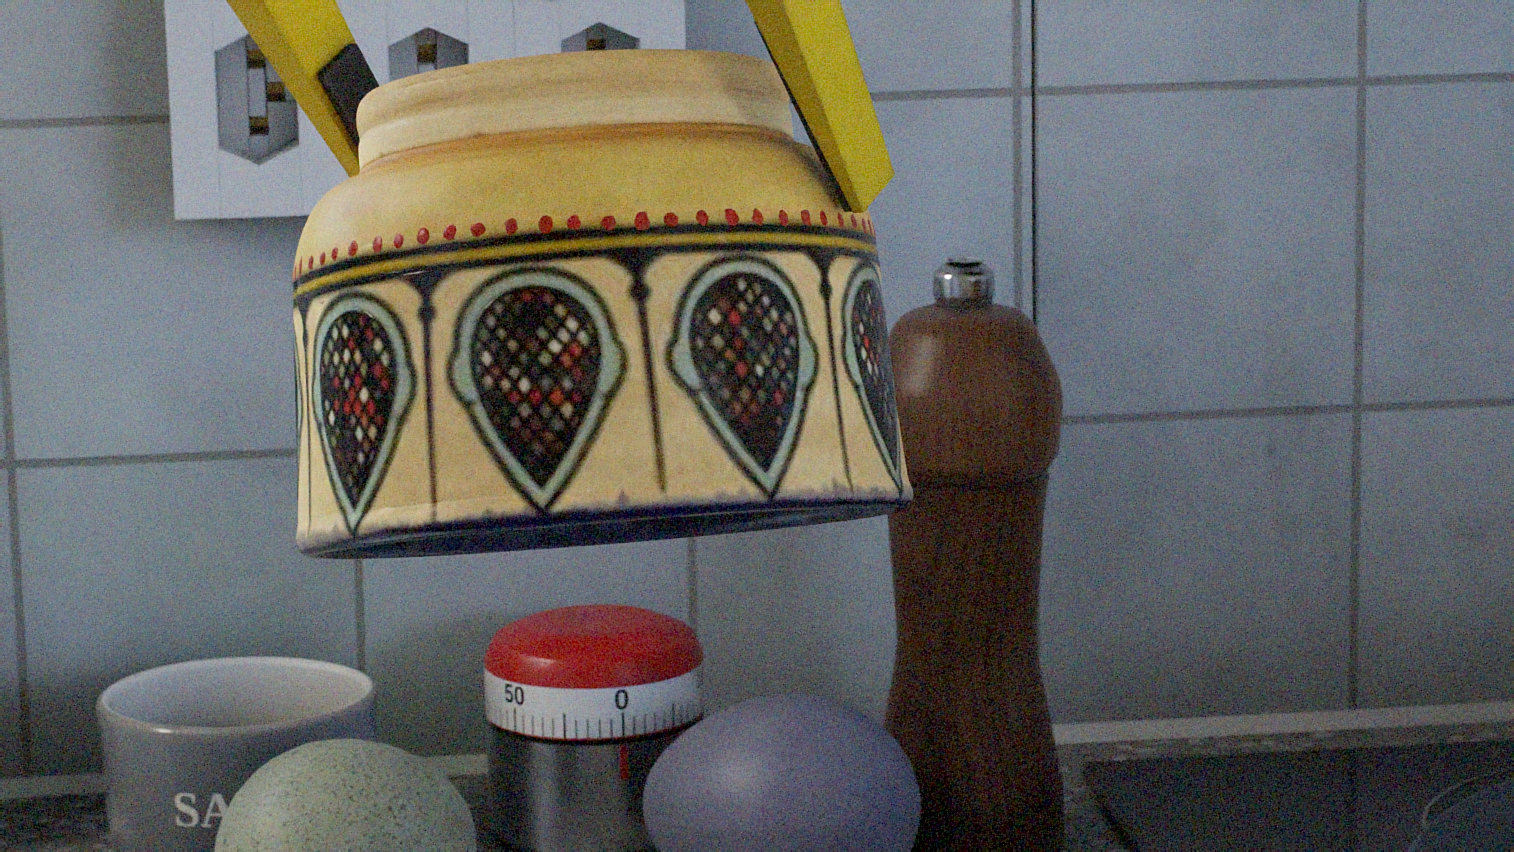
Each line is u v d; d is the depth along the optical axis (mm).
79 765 1114
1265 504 1142
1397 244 1131
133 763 1010
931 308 1006
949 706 1010
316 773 929
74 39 1074
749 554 1126
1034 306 1124
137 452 1098
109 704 1029
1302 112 1120
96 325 1090
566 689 1027
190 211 1041
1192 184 1120
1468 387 1142
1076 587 1140
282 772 932
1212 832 1034
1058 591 1139
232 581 1109
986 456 991
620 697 1028
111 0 1073
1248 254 1126
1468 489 1148
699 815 967
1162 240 1122
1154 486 1137
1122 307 1125
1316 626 1151
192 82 1035
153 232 1087
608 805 1033
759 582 1128
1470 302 1137
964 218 1114
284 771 933
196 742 1000
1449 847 870
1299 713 1155
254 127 1076
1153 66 1112
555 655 1031
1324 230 1128
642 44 1047
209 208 1042
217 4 1031
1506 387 1144
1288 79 1118
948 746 1010
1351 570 1149
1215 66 1114
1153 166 1118
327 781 927
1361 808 1053
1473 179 1130
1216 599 1146
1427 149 1127
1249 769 1093
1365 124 1123
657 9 1046
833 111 515
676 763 980
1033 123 1114
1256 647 1150
